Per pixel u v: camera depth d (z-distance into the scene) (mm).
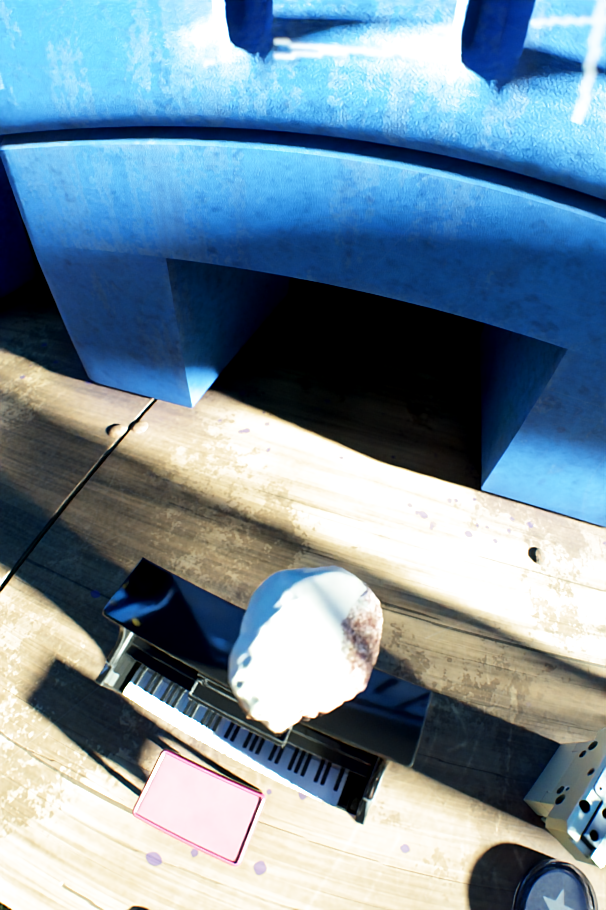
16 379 352
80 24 115
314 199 163
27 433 305
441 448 333
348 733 112
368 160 145
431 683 207
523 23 90
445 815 162
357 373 395
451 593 245
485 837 155
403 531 274
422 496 297
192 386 300
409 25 99
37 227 212
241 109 135
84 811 149
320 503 285
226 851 131
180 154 161
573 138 109
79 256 222
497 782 172
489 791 169
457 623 232
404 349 436
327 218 169
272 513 275
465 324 497
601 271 146
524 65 98
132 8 109
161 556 245
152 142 159
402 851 151
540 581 255
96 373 316
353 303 503
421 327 476
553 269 153
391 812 162
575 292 157
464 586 249
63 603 216
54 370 365
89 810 150
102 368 308
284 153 151
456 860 148
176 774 149
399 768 176
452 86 110
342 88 120
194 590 139
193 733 137
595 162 112
